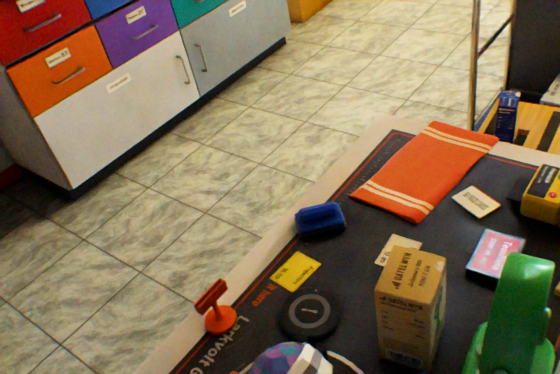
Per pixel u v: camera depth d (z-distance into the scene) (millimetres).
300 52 2932
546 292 575
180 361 817
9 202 2285
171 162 2322
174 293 1747
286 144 2288
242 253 1836
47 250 2009
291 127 2382
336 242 955
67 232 2071
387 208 990
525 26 1914
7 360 1646
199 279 1776
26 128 1992
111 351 1611
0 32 1737
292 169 2149
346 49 2873
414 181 1039
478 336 742
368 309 835
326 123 2362
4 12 1729
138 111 2277
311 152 2216
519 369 578
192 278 1785
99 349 1623
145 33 2143
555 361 723
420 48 2751
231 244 1878
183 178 2219
